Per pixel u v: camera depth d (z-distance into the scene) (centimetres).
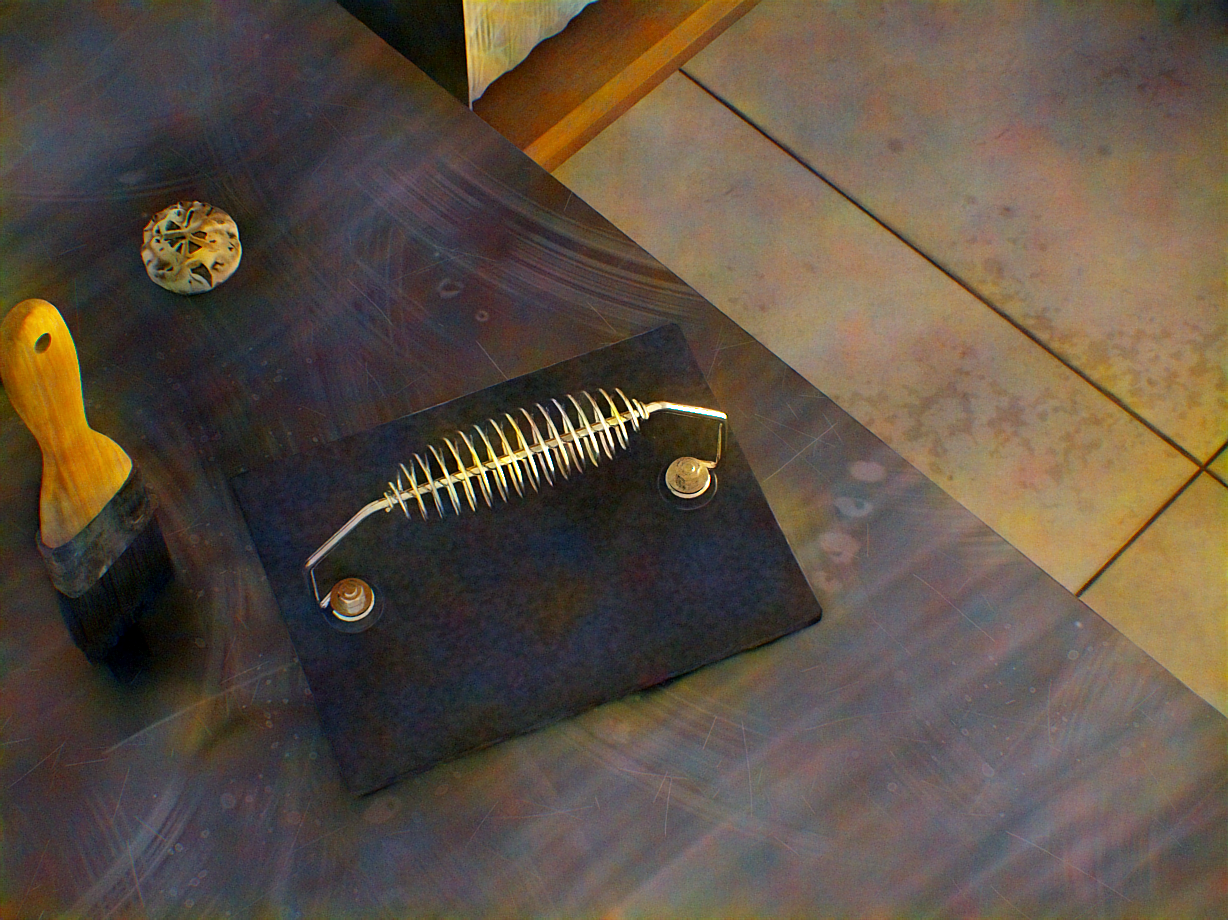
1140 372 227.7
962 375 227.6
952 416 225.4
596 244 119.3
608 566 109.6
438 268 118.6
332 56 125.2
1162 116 242.7
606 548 110.1
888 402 226.2
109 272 118.6
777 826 104.1
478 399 114.0
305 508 111.2
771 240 235.4
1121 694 107.2
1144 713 106.7
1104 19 249.0
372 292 117.9
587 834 104.0
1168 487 221.6
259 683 107.6
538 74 231.5
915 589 109.8
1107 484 221.8
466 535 110.4
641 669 107.1
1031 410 225.7
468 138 122.6
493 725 105.8
